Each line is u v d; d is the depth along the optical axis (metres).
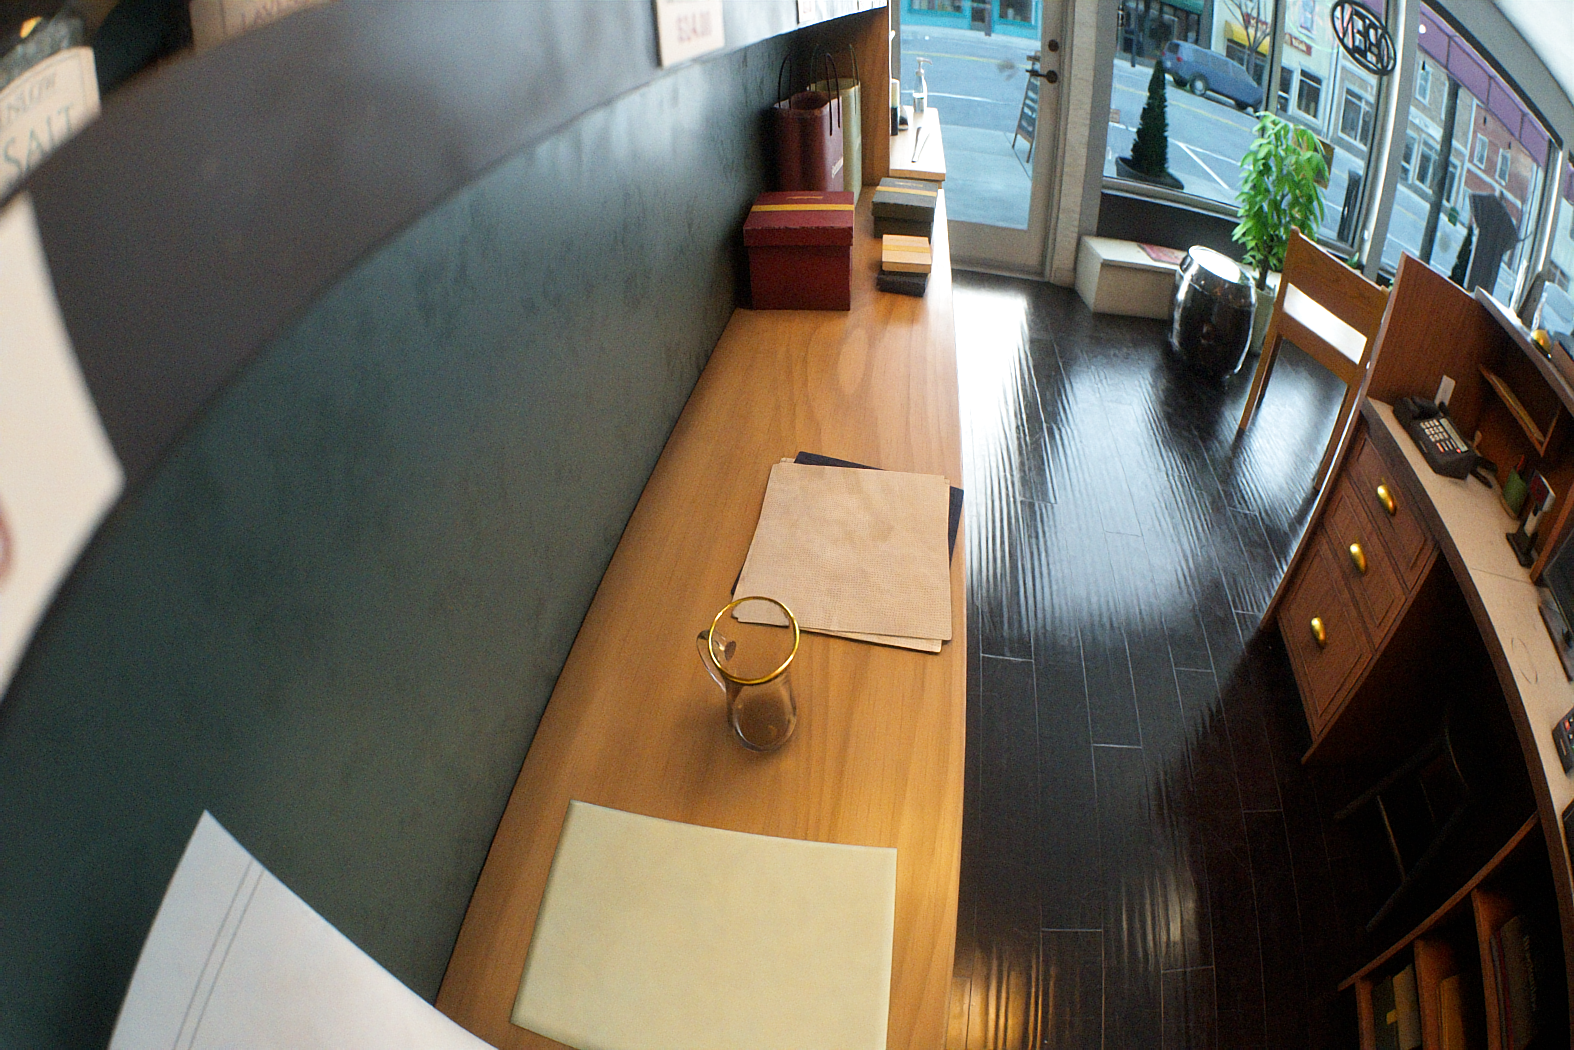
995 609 1.675
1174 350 2.539
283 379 0.202
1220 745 1.303
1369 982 0.712
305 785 0.223
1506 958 0.301
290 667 0.217
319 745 0.235
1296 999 0.829
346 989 0.164
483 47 0.073
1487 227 1.563
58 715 0.086
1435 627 0.823
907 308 0.869
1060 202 2.829
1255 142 2.146
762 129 0.940
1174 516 1.867
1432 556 0.749
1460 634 0.801
